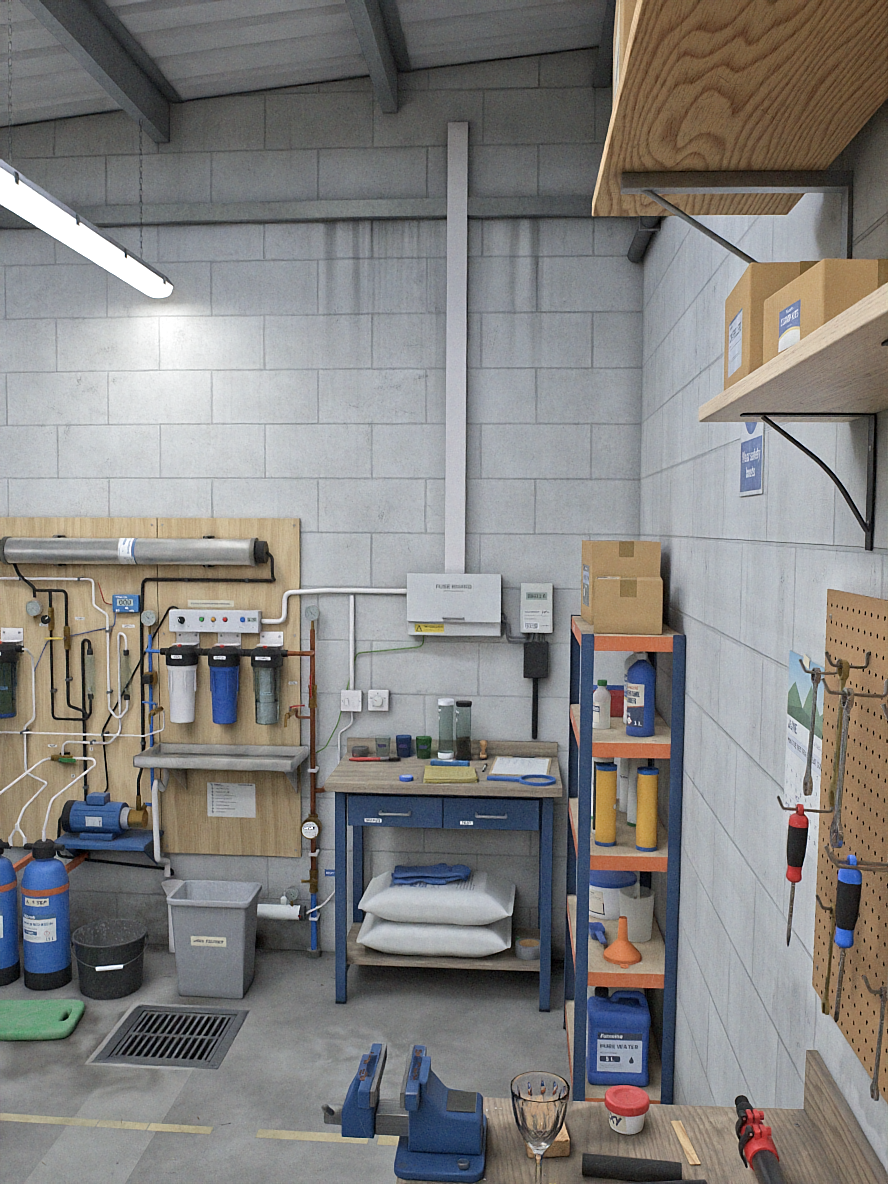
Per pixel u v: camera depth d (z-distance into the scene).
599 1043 3.226
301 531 4.389
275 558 4.387
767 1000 2.001
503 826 3.912
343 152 4.266
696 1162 1.516
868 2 1.034
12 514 4.479
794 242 1.868
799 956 1.782
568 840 3.796
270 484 4.385
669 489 3.428
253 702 4.438
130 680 4.463
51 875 4.078
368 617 4.393
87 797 4.364
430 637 4.379
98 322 4.392
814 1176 1.484
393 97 4.099
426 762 4.237
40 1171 2.921
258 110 4.280
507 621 4.350
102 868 4.559
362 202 4.225
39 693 4.507
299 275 4.315
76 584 4.460
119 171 4.340
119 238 4.360
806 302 1.089
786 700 1.901
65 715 4.505
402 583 4.372
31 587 4.439
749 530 2.226
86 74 3.991
